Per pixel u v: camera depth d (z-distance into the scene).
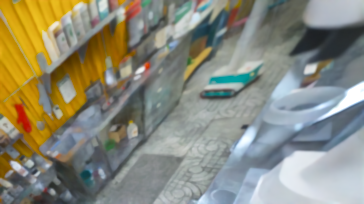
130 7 1.284
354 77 0.365
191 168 1.363
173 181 1.380
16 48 1.040
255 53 1.879
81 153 1.307
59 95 1.389
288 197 0.253
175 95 1.877
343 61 0.404
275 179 0.272
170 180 1.403
